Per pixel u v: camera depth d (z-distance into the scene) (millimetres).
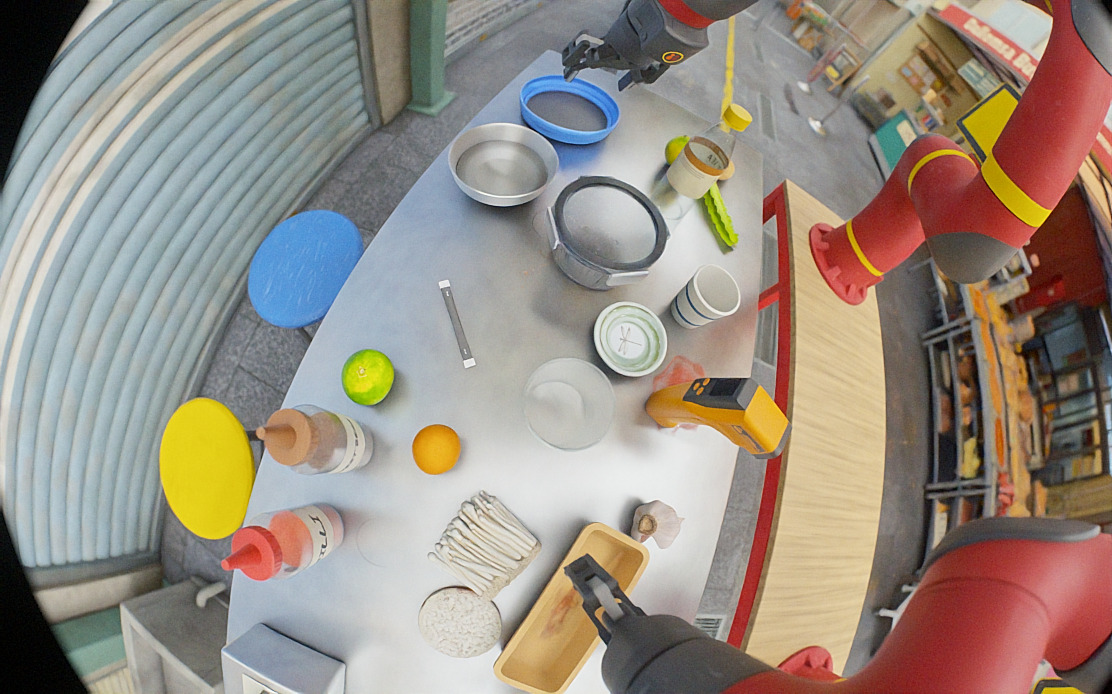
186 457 405
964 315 2558
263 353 1058
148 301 556
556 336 425
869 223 536
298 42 695
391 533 303
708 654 134
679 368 464
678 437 434
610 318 440
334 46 880
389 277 381
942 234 317
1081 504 1638
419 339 373
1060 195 132
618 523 379
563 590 334
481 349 392
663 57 304
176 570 601
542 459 377
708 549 400
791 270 619
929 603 79
